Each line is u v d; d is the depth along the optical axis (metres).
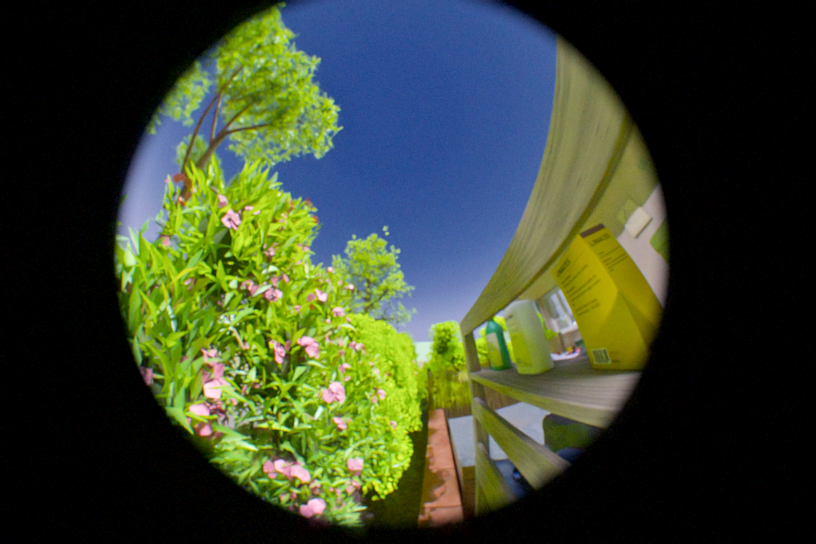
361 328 1.338
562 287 0.138
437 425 0.900
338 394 0.290
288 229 0.728
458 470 0.306
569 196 0.064
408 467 0.605
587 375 0.057
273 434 0.226
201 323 0.156
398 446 0.636
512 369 0.254
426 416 1.862
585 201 0.051
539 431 0.276
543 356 0.157
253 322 0.340
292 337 0.368
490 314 0.246
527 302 0.230
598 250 0.073
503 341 0.328
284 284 0.492
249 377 0.216
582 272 0.096
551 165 0.071
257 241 0.388
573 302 0.115
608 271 0.059
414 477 0.464
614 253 0.058
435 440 0.648
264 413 0.195
